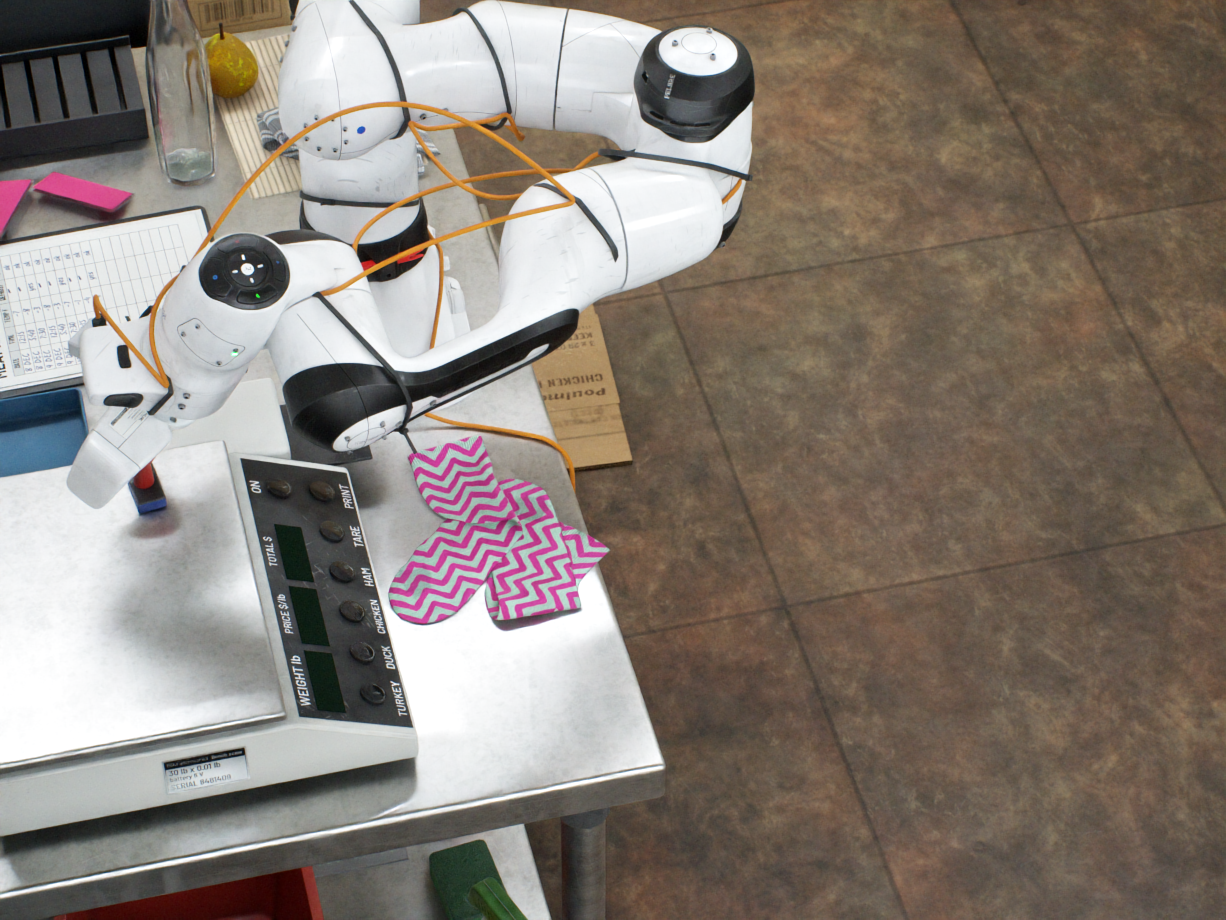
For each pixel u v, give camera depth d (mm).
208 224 3057
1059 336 4195
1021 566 3893
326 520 2699
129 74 3184
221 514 2637
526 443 2843
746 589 3866
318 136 2643
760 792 3636
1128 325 4210
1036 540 3925
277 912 3204
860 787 3641
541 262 2494
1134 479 4002
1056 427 4070
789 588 3867
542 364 4144
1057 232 4347
